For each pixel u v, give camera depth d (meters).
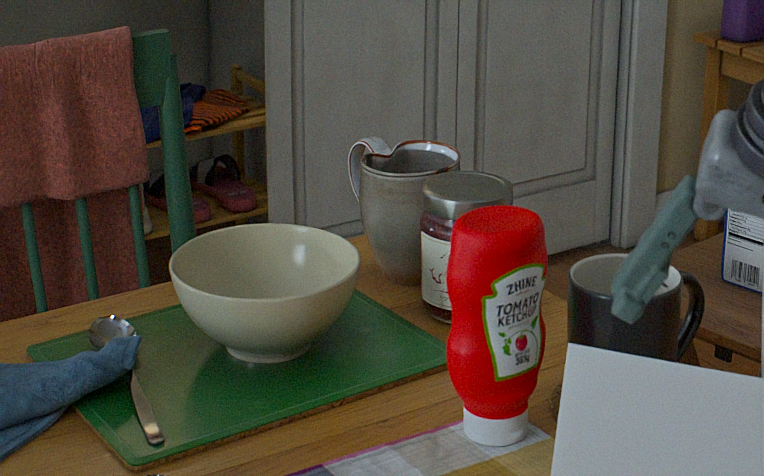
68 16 2.966
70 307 1.085
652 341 0.964
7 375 0.931
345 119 2.729
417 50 2.804
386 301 1.156
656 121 3.260
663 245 0.795
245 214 2.896
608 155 3.248
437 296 1.115
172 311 1.085
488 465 0.924
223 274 1.073
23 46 1.288
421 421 0.974
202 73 3.265
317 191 2.729
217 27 3.196
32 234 1.324
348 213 2.796
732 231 1.430
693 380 0.868
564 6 3.039
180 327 1.060
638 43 3.153
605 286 1.021
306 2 2.591
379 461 0.915
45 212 1.375
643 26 3.148
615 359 0.877
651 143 3.269
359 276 1.199
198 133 2.746
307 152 2.688
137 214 1.418
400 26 2.759
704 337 1.351
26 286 1.386
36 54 1.290
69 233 1.412
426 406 0.996
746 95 3.478
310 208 2.728
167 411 0.934
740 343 1.325
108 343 0.977
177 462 0.885
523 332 0.928
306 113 2.662
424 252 1.114
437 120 2.886
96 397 0.939
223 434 0.915
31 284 1.389
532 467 0.927
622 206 3.287
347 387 0.997
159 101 1.413
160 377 0.979
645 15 3.143
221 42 3.191
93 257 1.383
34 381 0.912
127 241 1.456
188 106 2.754
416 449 0.935
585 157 3.214
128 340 0.980
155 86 1.405
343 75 2.697
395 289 1.180
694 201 0.774
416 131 2.860
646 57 3.182
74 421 0.915
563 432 0.883
